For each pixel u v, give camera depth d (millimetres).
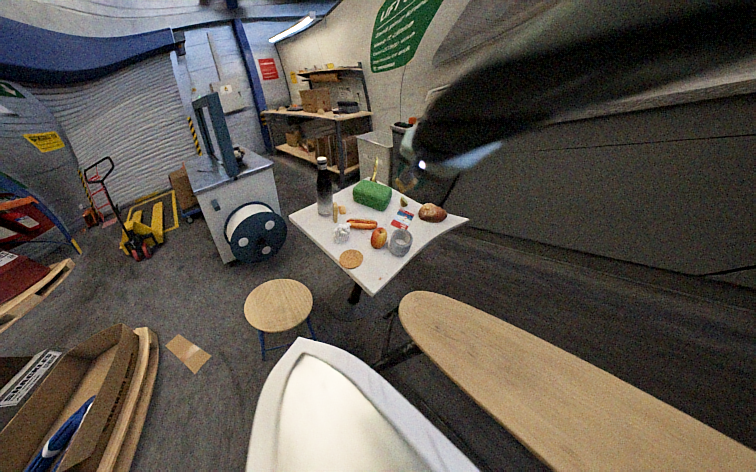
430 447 317
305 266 1599
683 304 985
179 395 834
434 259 1130
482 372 498
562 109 152
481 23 1190
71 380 895
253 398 762
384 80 1725
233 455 693
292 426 204
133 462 771
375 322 912
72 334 1297
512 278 1020
